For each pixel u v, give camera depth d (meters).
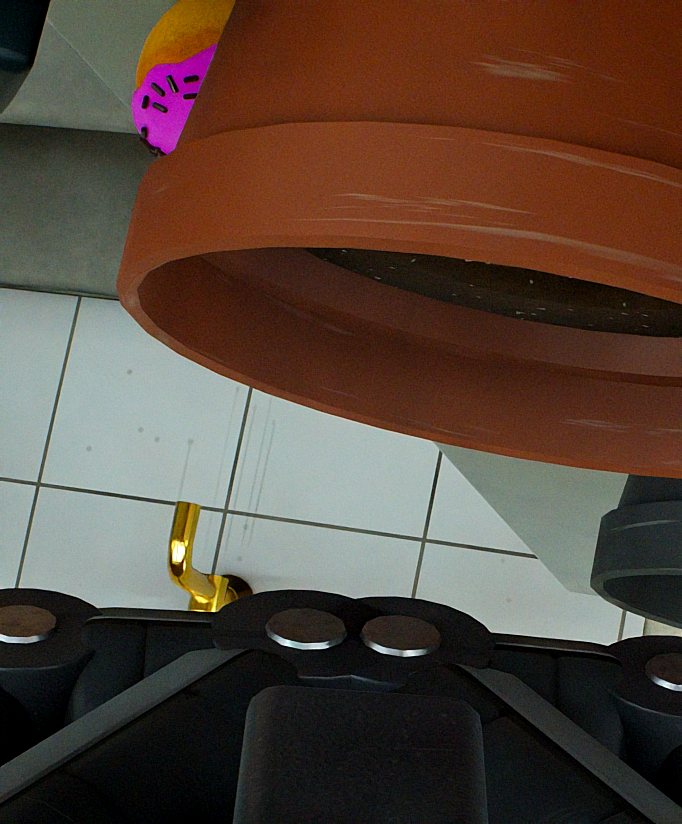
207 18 0.403
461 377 0.360
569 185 0.248
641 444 0.356
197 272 0.325
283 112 0.265
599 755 0.180
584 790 0.172
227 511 2.084
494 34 0.256
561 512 0.970
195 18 0.406
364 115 0.257
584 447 0.358
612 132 0.253
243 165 0.262
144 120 0.433
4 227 2.138
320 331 0.349
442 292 0.343
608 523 0.480
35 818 0.160
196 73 0.404
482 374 0.360
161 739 0.173
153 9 0.447
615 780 0.175
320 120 0.260
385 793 0.121
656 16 0.258
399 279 0.340
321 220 0.253
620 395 0.358
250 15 0.281
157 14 0.449
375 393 0.354
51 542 2.112
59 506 2.116
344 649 0.191
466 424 0.359
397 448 2.062
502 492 0.947
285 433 2.085
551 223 0.248
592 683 0.192
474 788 0.123
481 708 0.182
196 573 1.943
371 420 0.355
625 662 0.196
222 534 2.081
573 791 0.172
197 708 0.177
